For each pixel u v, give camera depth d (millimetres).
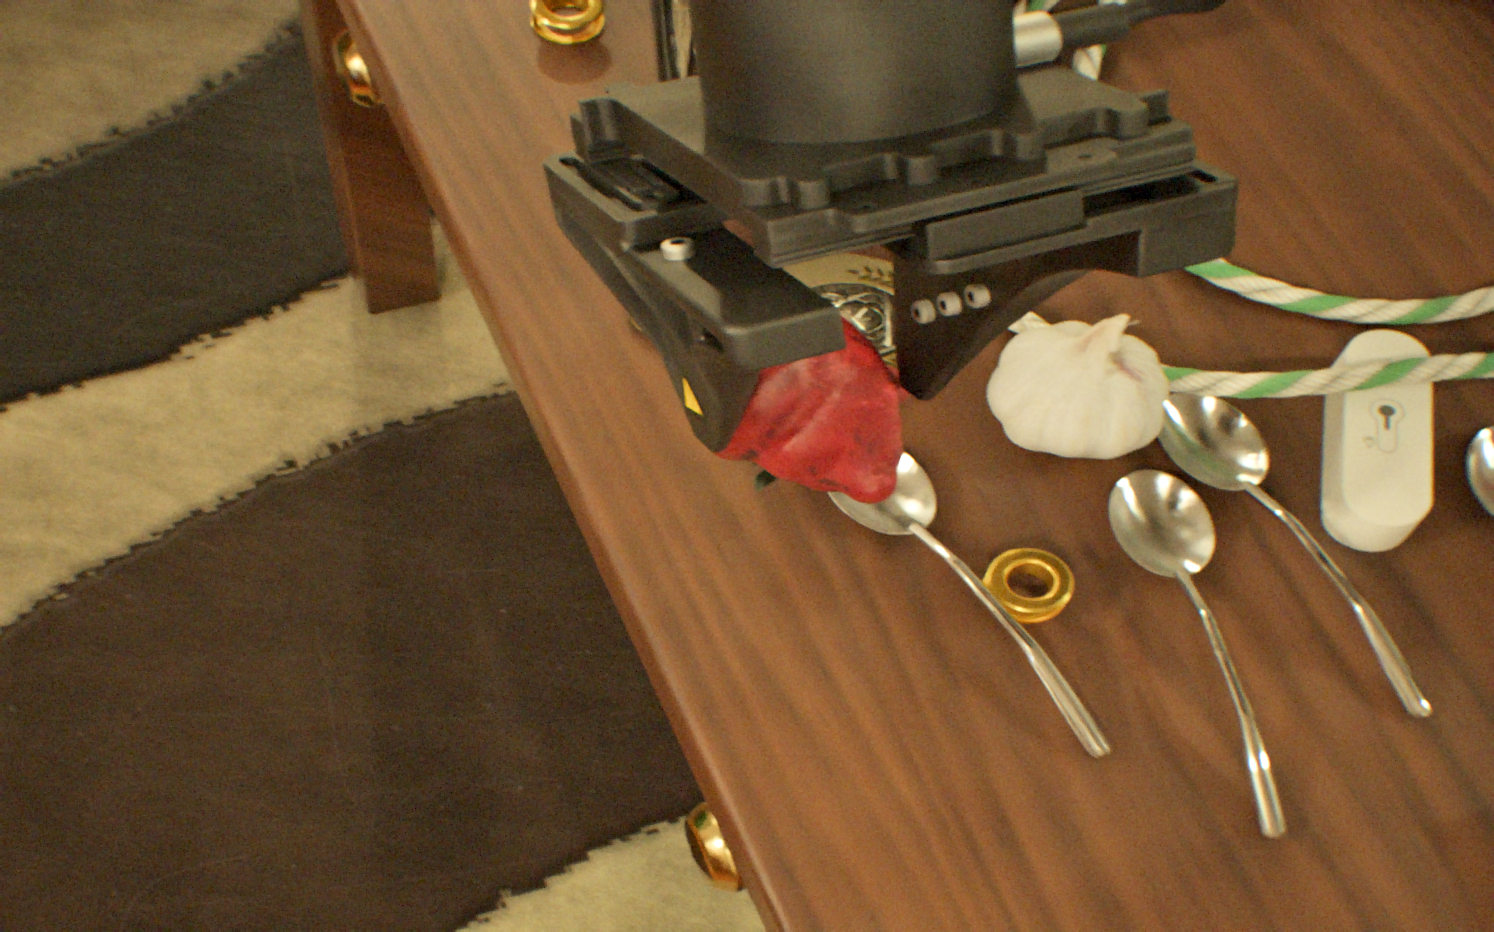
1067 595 605
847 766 592
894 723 599
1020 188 366
